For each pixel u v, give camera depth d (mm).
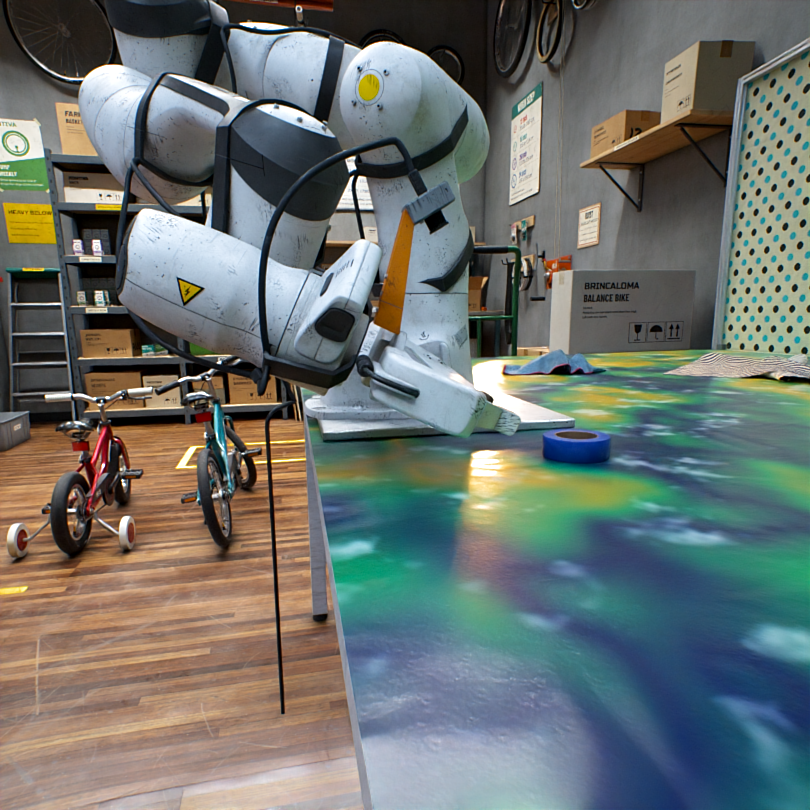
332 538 335
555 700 195
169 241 409
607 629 237
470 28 5144
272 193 447
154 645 1590
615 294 2557
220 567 2070
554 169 4091
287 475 3235
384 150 604
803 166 1513
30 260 4771
